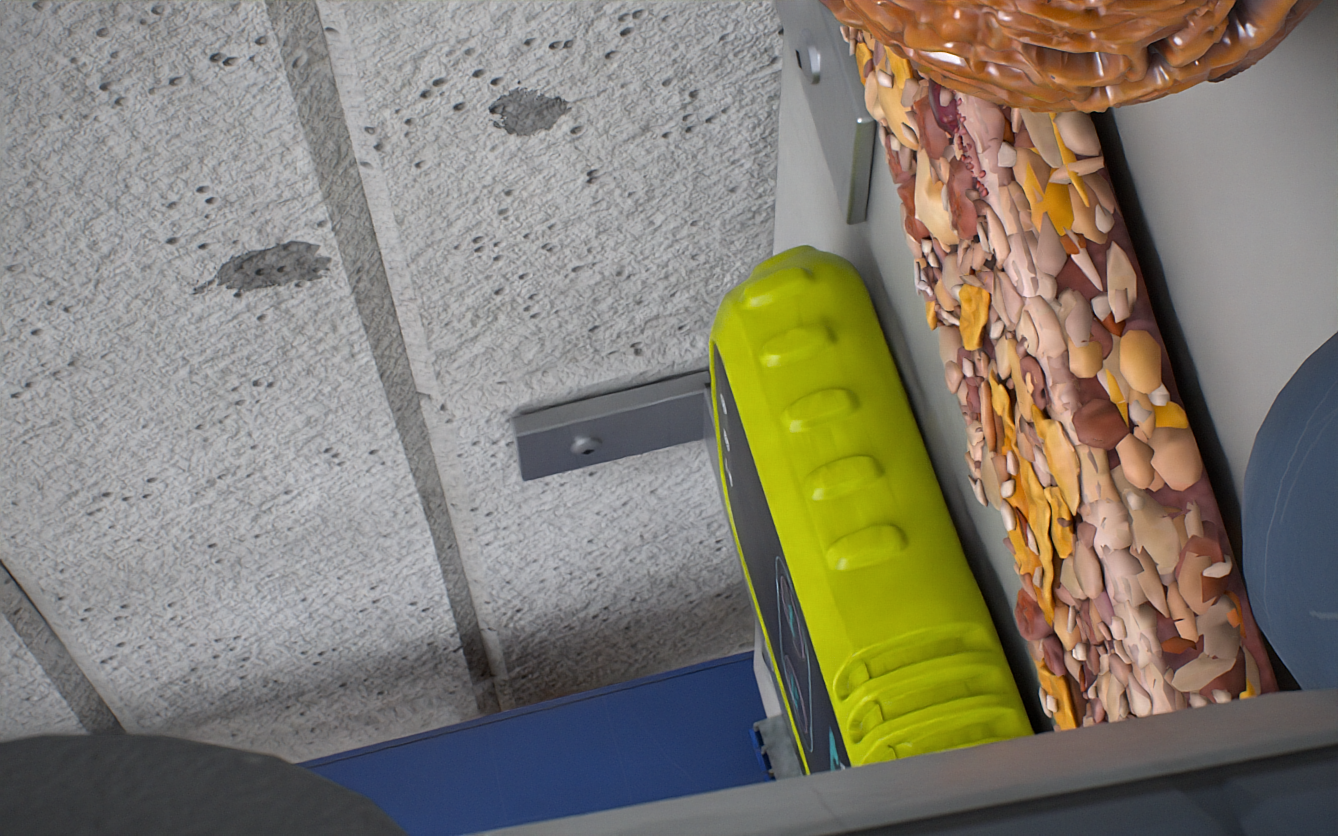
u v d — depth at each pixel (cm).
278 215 50.1
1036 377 22.0
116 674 70.8
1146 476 21.7
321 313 54.3
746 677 72.7
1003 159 22.5
